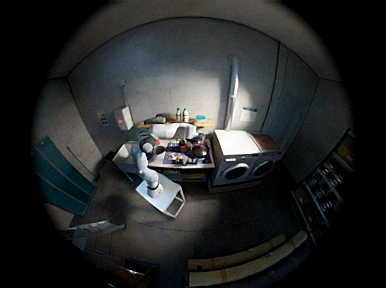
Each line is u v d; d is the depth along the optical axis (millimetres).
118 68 765
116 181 1641
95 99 972
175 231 1016
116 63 702
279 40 396
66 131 713
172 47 718
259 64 777
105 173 1742
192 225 1126
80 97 825
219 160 1178
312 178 703
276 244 361
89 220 619
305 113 1098
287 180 1548
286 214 876
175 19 434
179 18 428
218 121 1424
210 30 555
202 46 721
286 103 1257
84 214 644
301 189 903
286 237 503
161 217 1205
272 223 860
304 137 1243
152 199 786
